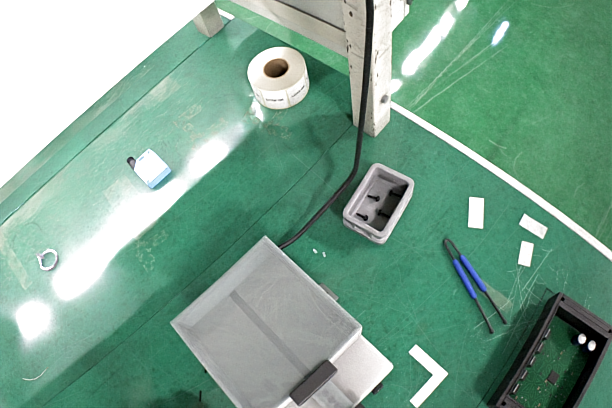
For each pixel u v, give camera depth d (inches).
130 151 27.90
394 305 16.50
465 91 52.11
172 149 26.62
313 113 23.99
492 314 14.26
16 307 24.30
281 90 23.65
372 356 13.11
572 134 41.41
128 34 9.36
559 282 13.36
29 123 9.07
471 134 48.54
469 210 17.19
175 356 19.14
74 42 8.68
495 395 11.98
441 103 52.85
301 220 20.68
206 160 25.14
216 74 28.79
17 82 8.39
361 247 18.64
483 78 51.82
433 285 16.20
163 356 19.35
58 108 9.31
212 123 26.54
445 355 14.30
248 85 27.13
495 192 17.02
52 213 27.51
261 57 25.61
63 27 8.35
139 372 19.28
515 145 44.85
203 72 29.39
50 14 8.04
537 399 11.01
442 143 19.62
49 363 21.31
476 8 58.51
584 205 36.45
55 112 9.32
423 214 18.17
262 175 23.09
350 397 12.59
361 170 20.81
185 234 22.90
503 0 56.95
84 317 22.25
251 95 26.57
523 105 46.92
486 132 47.68
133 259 23.24
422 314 15.73
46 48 8.38
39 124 9.23
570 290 12.90
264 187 22.63
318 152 22.48
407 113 21.40
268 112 25.32
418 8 63.45
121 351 20.28
